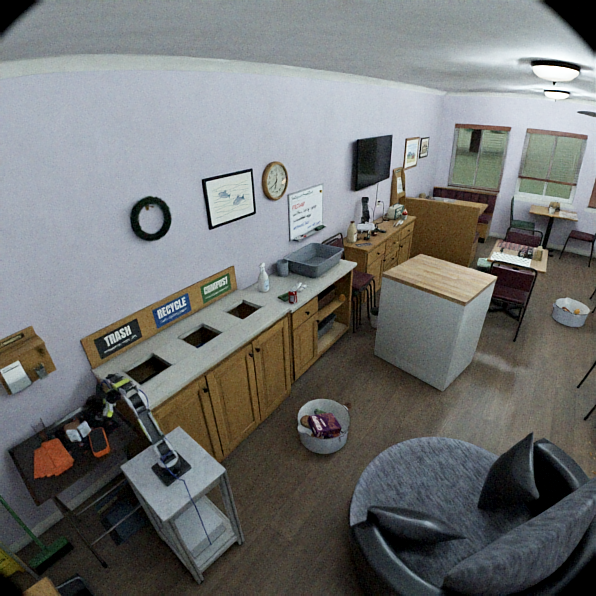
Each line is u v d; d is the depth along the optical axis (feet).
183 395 6.395
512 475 5.205
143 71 5.787
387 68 9.186
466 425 8.745
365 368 10.930
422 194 19.636
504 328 12.489
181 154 6.976
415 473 6.265
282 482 7.638
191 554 5.745
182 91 6.539
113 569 5.941
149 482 5.036
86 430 5.761
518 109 17.446
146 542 6.452
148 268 7.123
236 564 6.103
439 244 17.435
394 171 15.960
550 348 11.283
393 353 10.845
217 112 7.367
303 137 10.014
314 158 10.746
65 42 3.851
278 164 9.262
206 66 6.702
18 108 4.443
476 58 6.798
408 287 9.518
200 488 4.951
